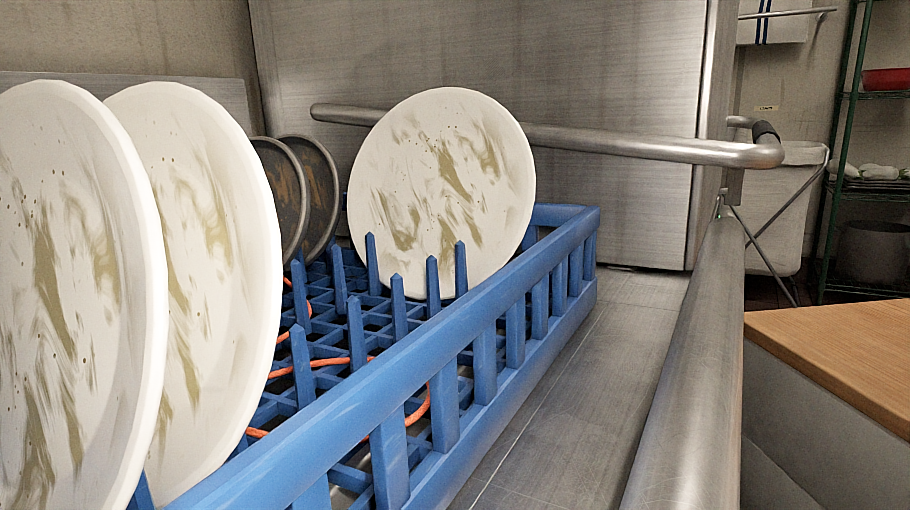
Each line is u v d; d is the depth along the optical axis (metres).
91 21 0.665
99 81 0.633
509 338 0.336
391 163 0.544
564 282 0.418
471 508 0.266
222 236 0.240
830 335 0.614
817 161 2.404
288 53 0.779
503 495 0.273
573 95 0.601
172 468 0.232
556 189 0.641
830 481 0.539
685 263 0.594
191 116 0.244
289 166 0.547
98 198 0.203
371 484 0.262
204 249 0.245
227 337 0.232
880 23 2.541
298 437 0.163
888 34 2.538
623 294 0.546
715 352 0.259
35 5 0.611
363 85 0.732
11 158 0.234
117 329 0.193
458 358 0.398
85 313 0.203
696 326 0.289
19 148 0.230
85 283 0.205
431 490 0.246
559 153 0.627
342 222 0.819
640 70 0.561
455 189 0.507
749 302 2.760
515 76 0.627
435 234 0.514
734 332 0.292
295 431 0.165
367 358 0.386
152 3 0.730
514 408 0.337
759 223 2.594
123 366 0.185
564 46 0.591
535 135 0.594
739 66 2.860
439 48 0.663
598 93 0.588
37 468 0.210
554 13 0.587
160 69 0.750
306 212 0.524
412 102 0.527
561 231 0.403
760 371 0.636
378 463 0.214
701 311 0.308
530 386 0.362
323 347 0.415
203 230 0.246
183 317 0.248
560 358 0.416
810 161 2.405
